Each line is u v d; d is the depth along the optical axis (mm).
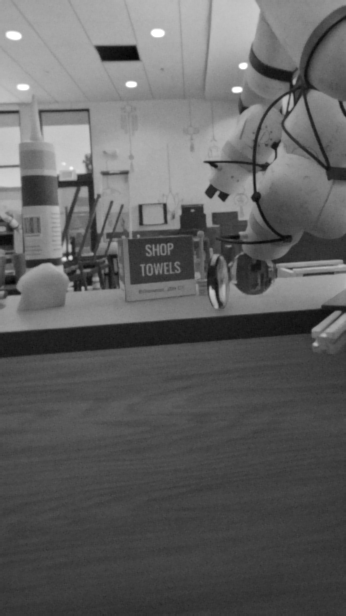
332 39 379
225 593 534
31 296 659
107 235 8047
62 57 5987
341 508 545
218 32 5396
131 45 6273
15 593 512
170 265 702
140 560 524
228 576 534
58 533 515
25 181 732
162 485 525
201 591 531
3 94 7338
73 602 518
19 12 4755
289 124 535
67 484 515
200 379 527
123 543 522
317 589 544
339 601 547
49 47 5656
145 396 521
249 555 536
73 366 513
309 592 543
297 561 541
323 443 541
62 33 5293
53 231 748
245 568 535
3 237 7862
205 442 529
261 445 535
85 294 803
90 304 677
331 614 546
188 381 525
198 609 531
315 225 493
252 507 535
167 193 8142
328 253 2731
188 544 529
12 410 508
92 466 517
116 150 7938
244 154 687
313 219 489
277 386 535
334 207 480
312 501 541
